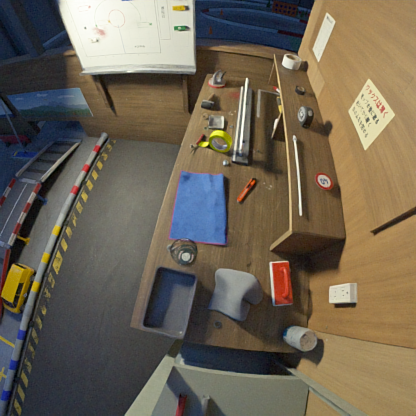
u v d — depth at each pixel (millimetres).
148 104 1539
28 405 869
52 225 1538
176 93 1409
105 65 1174
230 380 444
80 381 1005
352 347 337
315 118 695
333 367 370
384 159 345
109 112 1662
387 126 335
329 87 615
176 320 570
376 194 364
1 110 1660
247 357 751
